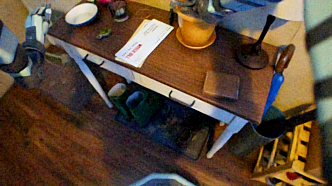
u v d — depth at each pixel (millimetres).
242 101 539
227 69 600
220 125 1338
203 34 578
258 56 604
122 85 1131
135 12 769
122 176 1176
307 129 950
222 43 661
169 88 661
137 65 611
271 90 754
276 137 827
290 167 713
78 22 743
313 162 668
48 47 1816
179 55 637
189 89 565
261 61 592
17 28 1433
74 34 713
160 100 1400
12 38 300
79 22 743
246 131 923
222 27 714
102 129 1345
